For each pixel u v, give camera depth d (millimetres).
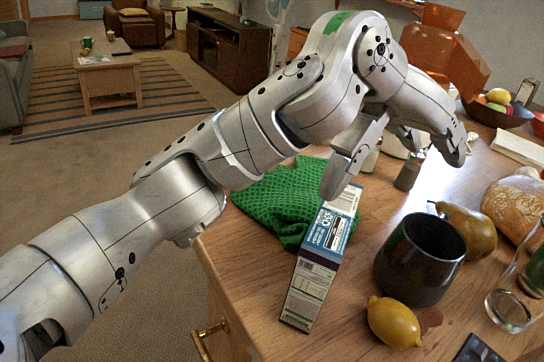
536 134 967
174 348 1151
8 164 1937
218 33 3657
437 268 320
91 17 6301
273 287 374
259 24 3299
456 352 321
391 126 331
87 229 178
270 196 473
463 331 345
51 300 145
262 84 212
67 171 1961
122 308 1255
